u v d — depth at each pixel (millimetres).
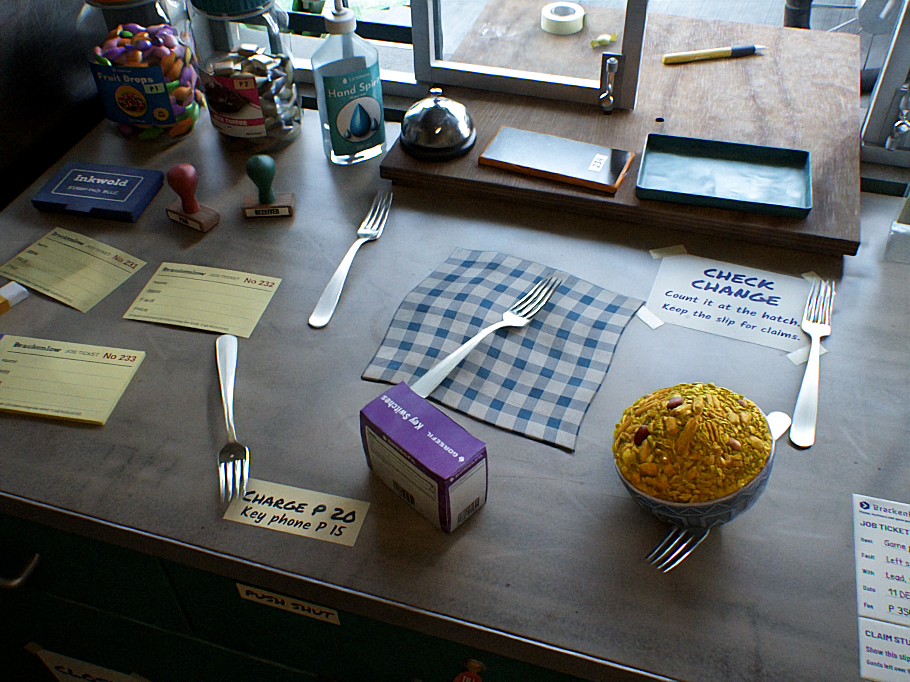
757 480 610
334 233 932
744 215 889
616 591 631
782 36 1157
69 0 1046
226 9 921
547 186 932
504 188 938
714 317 828
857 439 723
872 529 662
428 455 633
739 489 606
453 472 622
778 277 866
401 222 943
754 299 844
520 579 640
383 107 1092
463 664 668
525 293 857
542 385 770
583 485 697
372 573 646
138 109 1027
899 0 2818
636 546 657
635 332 817
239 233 936
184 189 907
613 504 684
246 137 1016
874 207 943
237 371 793
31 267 899
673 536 662
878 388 762
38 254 915
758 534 662
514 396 763
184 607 773
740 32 1168
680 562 647
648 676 589
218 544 666
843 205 897
